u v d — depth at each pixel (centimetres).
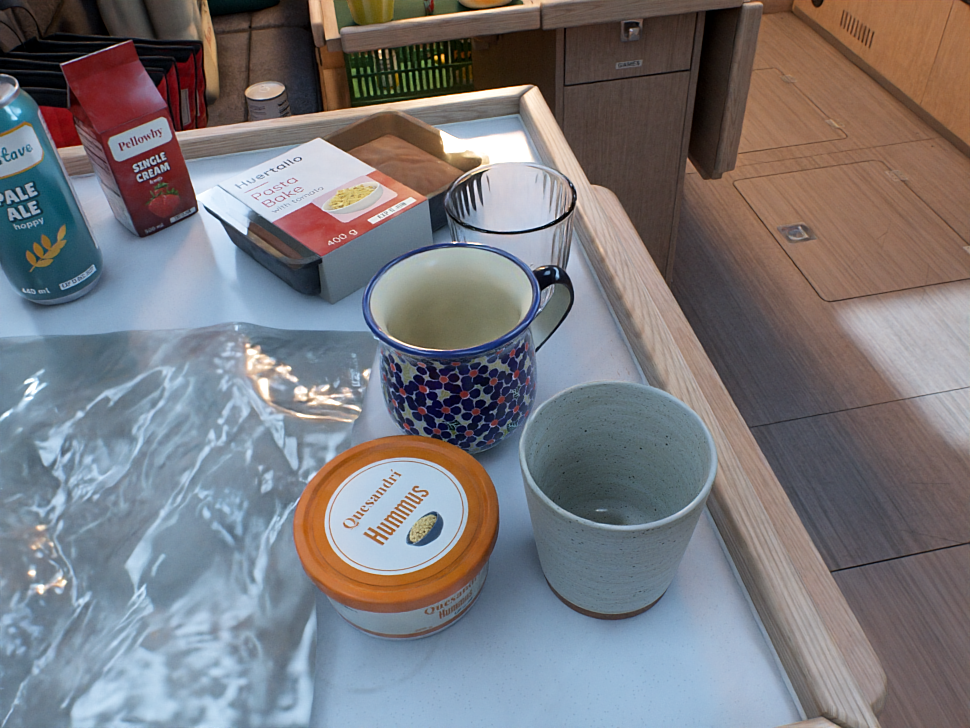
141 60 92.0
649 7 143.1
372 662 39.7
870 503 153.8
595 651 39.6
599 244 59.5
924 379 175.7
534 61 169.8
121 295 61.0
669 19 151.5
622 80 158.0
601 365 53.5
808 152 243.0
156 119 62.1
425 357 41.5
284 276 59.3
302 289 58.8
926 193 225.2
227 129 74.4
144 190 64.1
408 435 43.5
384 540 39.0
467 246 47.7
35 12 175.0
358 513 40.2
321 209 60.2
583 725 37.1
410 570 37.8
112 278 62.6
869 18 270.7
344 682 39.0
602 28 150.3
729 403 59.5
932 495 154.4
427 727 37.3
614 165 170.3
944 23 237.3
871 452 162.3
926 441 163.6
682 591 41.6
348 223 58.8
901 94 261.0
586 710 37.6
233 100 181.1
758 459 55.8
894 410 169.8
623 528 33.8
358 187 62.1
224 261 63.5
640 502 43.4
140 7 165.2
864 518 151.5
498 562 43.4
